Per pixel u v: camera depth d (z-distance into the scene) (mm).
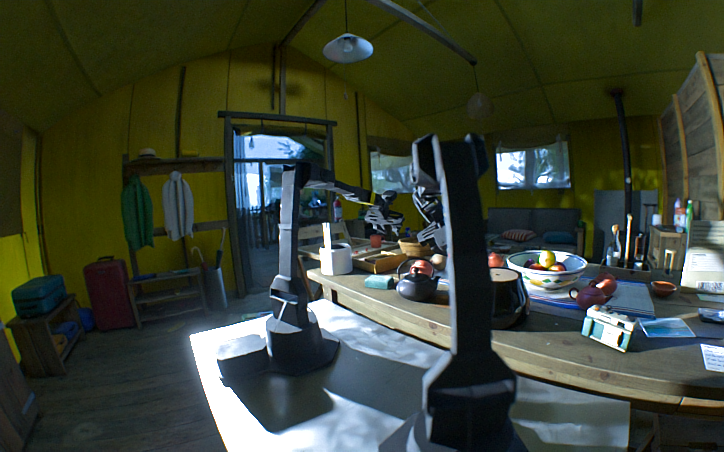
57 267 1414
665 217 1778
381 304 765
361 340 597
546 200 3240
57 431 400
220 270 2423
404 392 397
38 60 595
